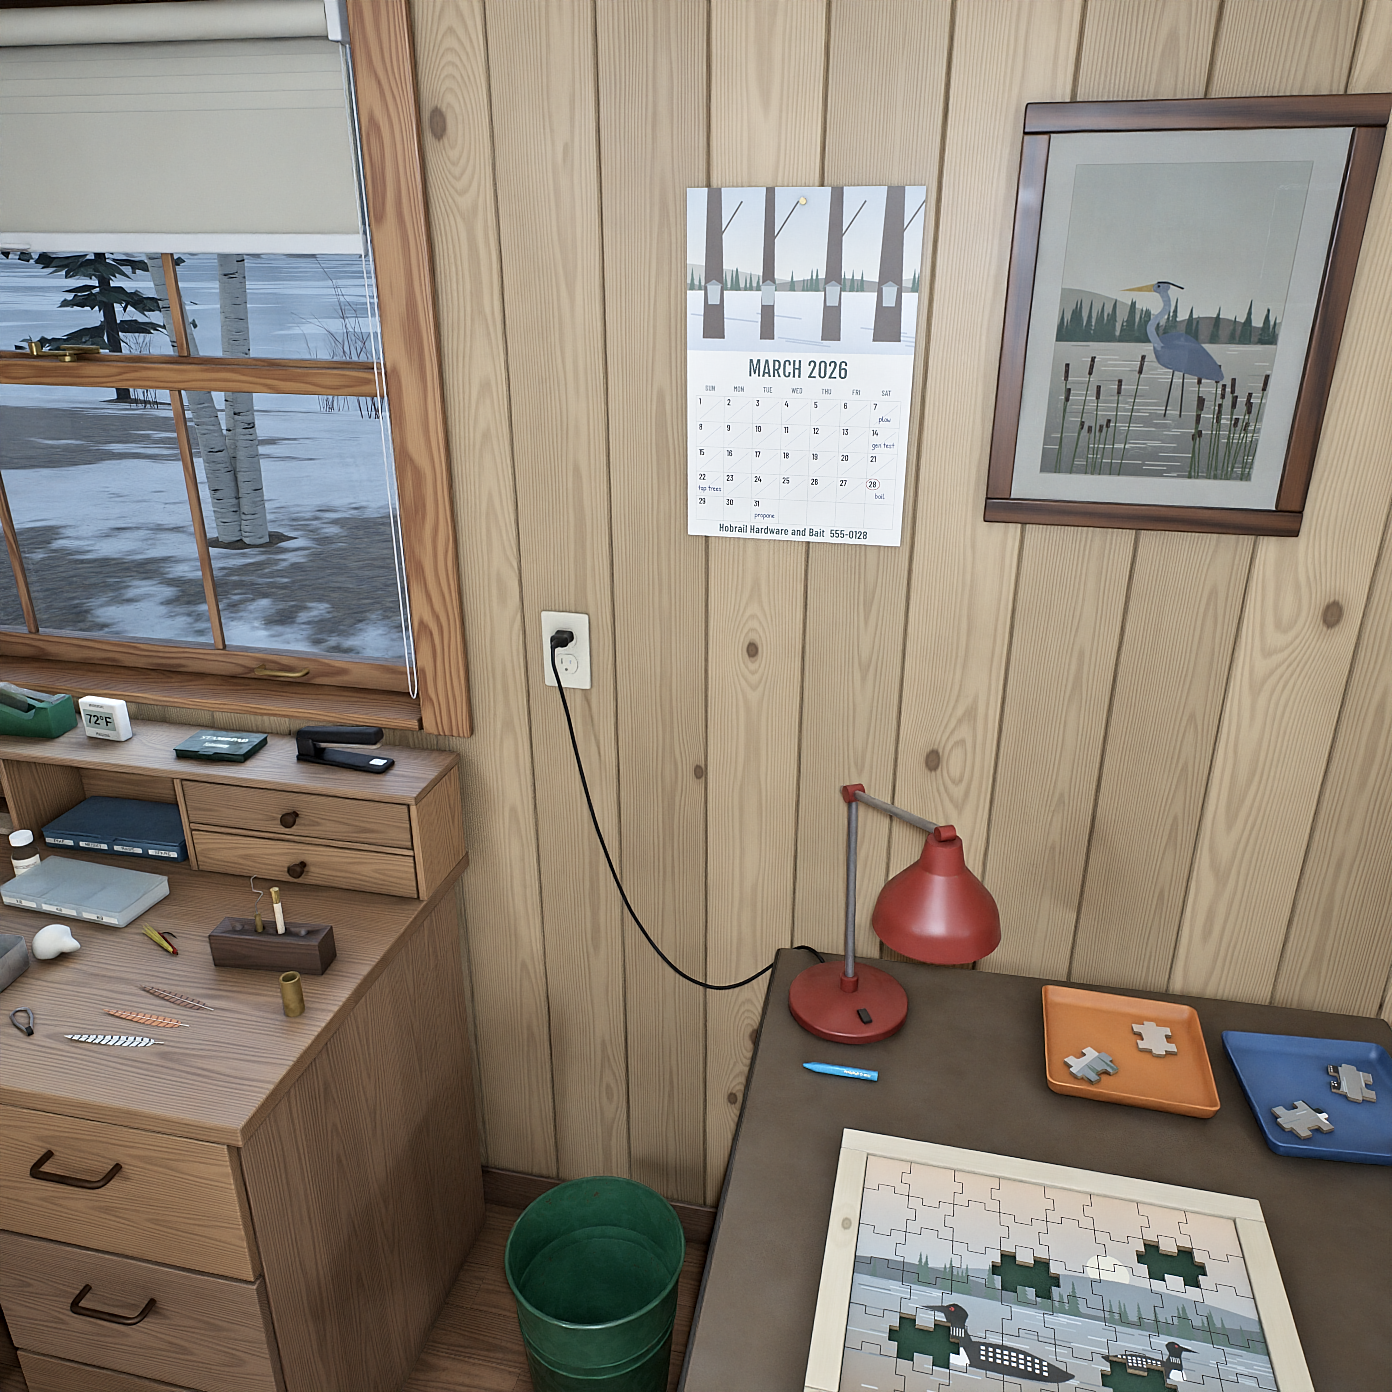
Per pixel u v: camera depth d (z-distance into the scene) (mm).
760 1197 1164
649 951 1752
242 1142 1196
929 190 1262
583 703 1610
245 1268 1276
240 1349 1336
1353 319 1218
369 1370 1590
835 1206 1133
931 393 1344
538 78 1309
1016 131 1222
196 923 1542
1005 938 1602
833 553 1445
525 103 1323
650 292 1373
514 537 1537
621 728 1612
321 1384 1455
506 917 1790
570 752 1646
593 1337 1493
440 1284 1819
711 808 1629
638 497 1475
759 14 1235
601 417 1445
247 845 1628
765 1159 1212
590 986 1804
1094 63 1183
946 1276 1062
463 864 1711
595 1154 1942
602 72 1292
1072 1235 1106
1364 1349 1009
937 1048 1379
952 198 1260
